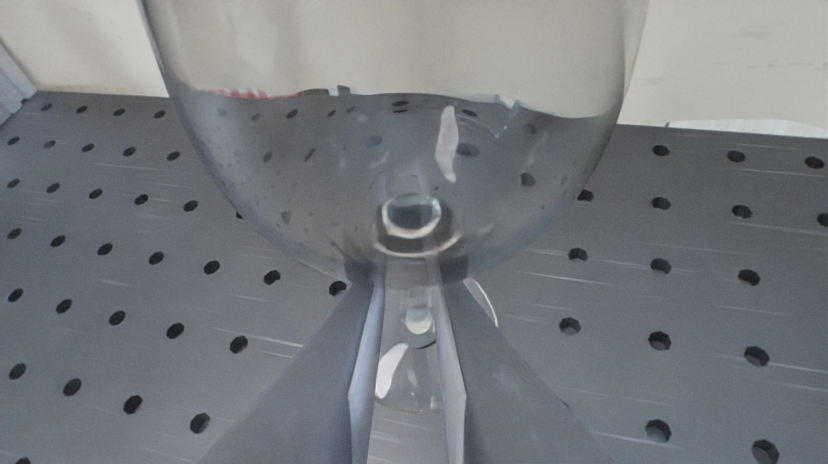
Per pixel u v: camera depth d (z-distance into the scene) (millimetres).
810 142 375
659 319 311
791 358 285
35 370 355
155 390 333
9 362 363
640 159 390
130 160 481
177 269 392
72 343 365
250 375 329
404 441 291
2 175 498
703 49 359
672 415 277
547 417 62
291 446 56
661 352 299
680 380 288
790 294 308
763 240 333
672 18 344
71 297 391
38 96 578
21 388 348
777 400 273
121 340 360
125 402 331
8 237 445
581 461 53
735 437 266
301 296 360
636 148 397
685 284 323
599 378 295
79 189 467
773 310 304
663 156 388
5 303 397
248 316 357
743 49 355
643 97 394
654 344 315
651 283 327
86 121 532
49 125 539
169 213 430
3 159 514
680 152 388
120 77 548
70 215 447
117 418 324
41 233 439
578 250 353
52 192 480
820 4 323
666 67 372
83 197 459
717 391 281
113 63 532
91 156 494
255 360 335
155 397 330
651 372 293
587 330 314
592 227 359
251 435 58
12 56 564
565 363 304
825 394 271
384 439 293
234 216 417
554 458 54
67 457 313
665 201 367
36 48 547
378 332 117
